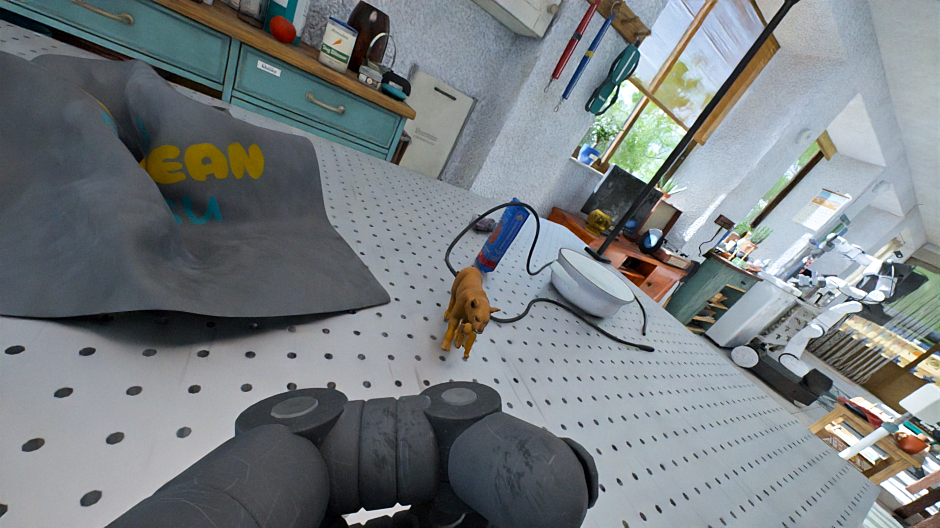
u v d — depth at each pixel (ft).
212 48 2.633
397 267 1.315
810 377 10.072
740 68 2.446
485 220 2.114
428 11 4.341
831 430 7.828
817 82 7.048
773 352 15.066
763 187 8.338
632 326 2.012
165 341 0.666
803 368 10.147
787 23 6.697
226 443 0.198
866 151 10.015
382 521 0.244
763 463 1.372
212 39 2.604
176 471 0.512
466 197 2.737
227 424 0.596
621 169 6.327
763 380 10.749
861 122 8.665
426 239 1.668
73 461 0.470
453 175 5.745
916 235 15.775
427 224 1.842
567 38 4.428
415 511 0.251
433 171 5.547
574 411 1.082
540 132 5.094
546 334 1.426
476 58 4.883
